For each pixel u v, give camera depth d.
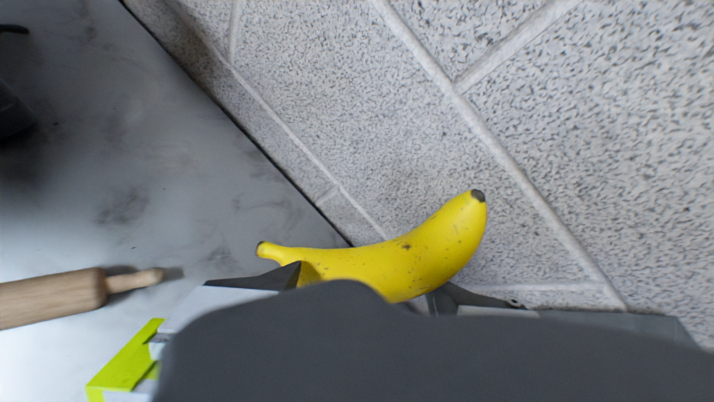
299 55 0.268
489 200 0.245
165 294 0.317
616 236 0.198
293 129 0.355
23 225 0.280
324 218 0.469
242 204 0.383
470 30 0.171
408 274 0.153
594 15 0.136
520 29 0.158
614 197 0.183
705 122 0.137
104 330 0.286
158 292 0.315
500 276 0.300
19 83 0.308
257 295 0.124
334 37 0.232
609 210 0.190
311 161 0.378
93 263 0.296
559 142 0.182
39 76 0.318
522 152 0.200
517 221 0.241
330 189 0.399
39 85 0.316
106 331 0.287
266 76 0.319
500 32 0.163
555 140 0.182
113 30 0.367
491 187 0.235
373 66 0.228
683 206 0.164
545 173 0.200
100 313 0.288
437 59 0.194
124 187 0.327
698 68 0.127
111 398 0.090
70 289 0.253
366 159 0.308
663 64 0.133
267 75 0.317
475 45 0.174
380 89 0.238
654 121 0.148
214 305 0.115
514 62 0.168
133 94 0.358
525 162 0.203
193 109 0.387
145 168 0.342
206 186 0.368
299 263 0.182
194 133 0.379
